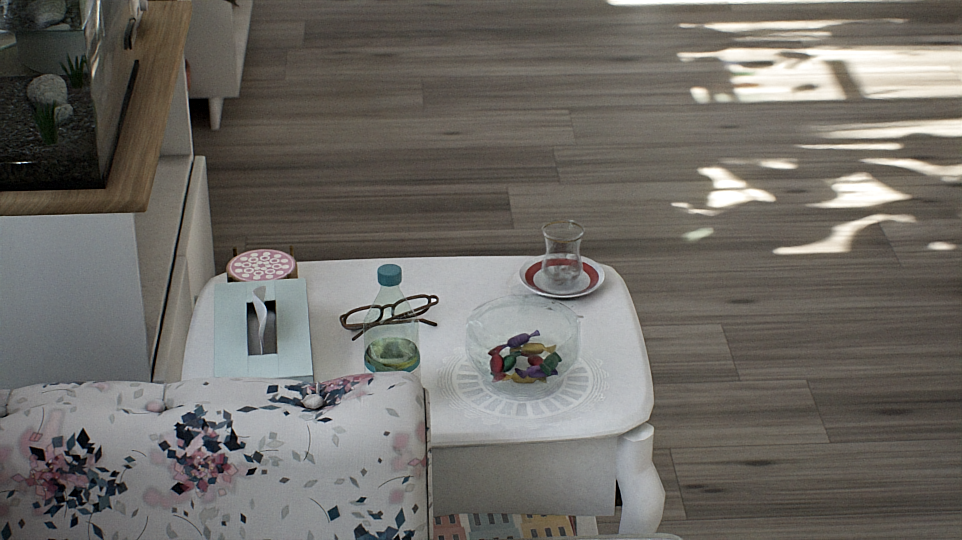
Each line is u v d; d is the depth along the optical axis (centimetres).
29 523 188.1
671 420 300.5
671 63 432.0
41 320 236.9
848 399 306.1
